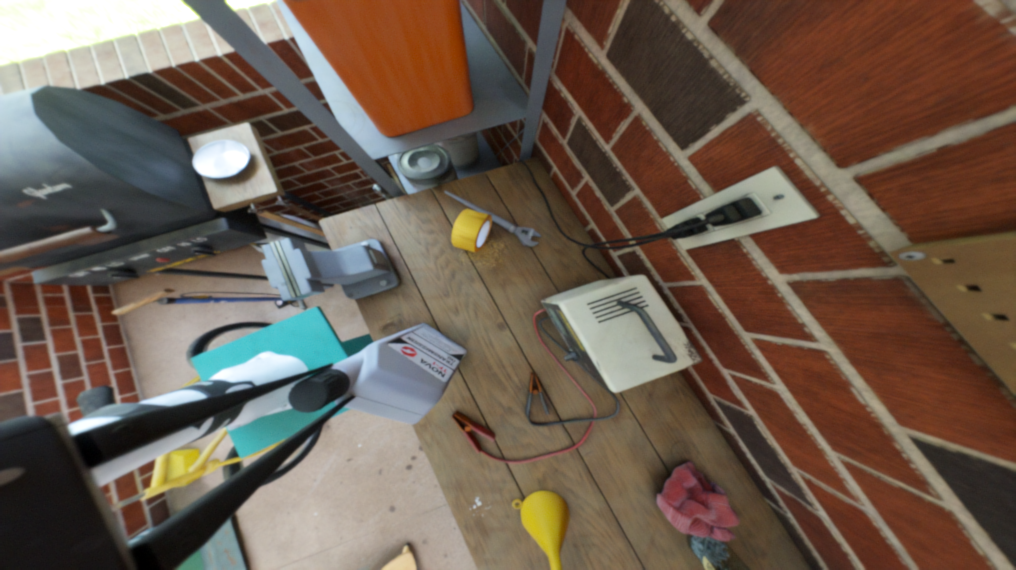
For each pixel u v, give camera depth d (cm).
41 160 39.0
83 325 116.5
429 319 43.5
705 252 25.2
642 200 29.8
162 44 55.2
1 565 6.0
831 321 18.3
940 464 16.8
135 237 56.5
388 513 112.6
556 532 33.5
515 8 32.4
